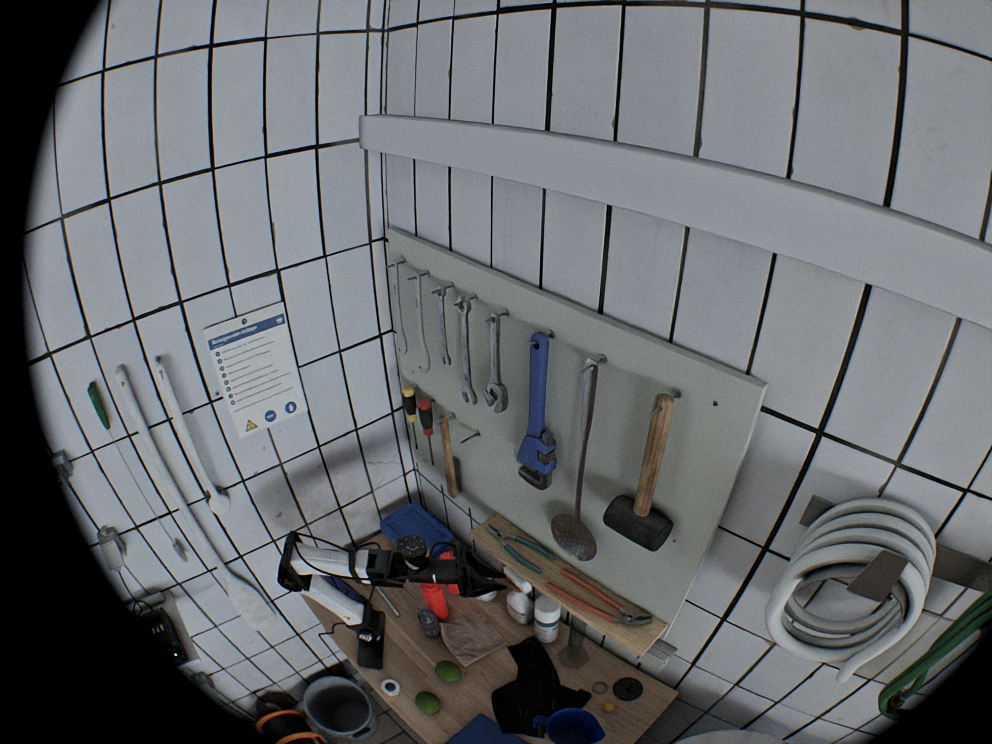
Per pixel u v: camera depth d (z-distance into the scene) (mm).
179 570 822
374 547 1327
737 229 533
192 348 830
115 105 552
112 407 669
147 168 656
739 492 689
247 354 933
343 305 1129
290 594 1152
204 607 885
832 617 609
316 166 972
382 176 1115
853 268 453
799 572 494
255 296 935
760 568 693
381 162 1103
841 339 535
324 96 927
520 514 1060
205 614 888
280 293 986
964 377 429
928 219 429
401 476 1434
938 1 339
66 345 559
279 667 1131
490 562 1336
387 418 1333
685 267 659
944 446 457
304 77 874
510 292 860
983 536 415
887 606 490
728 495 672
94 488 618
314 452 1154
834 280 526
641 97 629
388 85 1007
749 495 678
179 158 709
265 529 1057
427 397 1181
